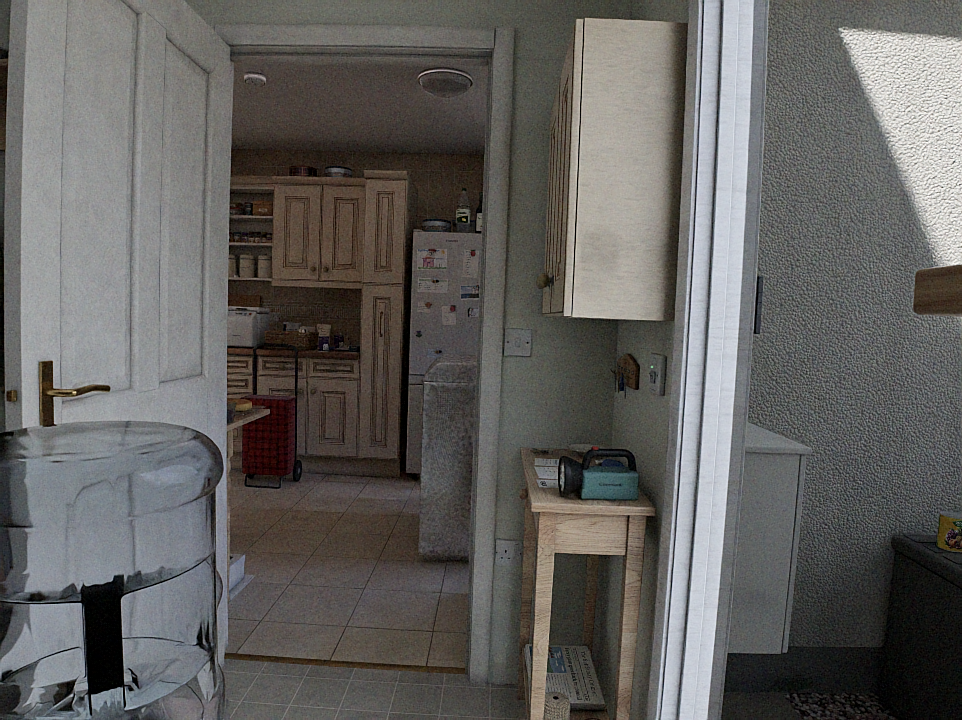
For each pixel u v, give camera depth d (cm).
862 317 187.2
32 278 108.9
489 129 186.1
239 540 312.2
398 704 184.3
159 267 152.7
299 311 493.5
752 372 189.2
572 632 196.1
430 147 466.2
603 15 183.0
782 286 187.2
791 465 138.7
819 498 191.3
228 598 242.7
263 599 248.9
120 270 136.8
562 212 139.0
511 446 192.5
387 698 187.1
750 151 116.6
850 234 185.6
